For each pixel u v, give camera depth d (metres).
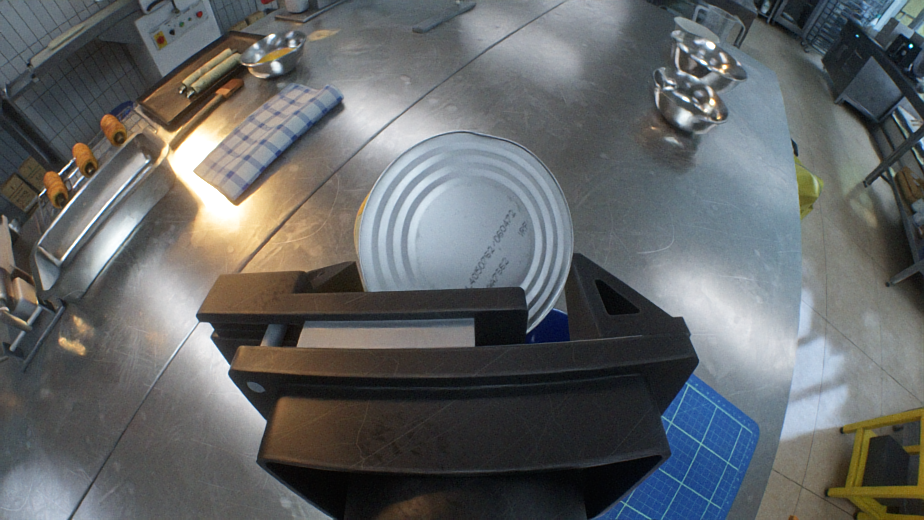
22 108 1.169
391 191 0.115
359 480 0.068
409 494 0.059
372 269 0.116
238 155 0.493
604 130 0.540
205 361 0.357
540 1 0.806
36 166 1.205
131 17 1.205
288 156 0.502
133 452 0.295
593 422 0.063
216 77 0.607
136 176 0.494
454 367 0.071
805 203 1.360
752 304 0.402
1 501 0.221
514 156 0.124
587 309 0.117
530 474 0.062
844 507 0.846
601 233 0.446
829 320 1.288
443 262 0.122
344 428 0.065
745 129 0.592
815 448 0.998
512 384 0.071
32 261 0.339
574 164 0.500
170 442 0.308
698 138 0.555
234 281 0.094
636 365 0.068
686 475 0.305
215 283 0.094
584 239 0.441
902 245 1.586
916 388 1.058
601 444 0.060
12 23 0.890
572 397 0.068
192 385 0.343
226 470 0.303
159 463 0.295
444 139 0.117
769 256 0.440
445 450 0.062
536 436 0.062
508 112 0.549
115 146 0.550
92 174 0.464
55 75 1.271
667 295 0.407
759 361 0.364
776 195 0.505
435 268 0.122
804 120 2.205
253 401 0.080
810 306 1.327
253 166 0.471
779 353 0.368
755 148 0.564
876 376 1.121
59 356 0.336
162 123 0.570
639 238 0.444
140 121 0.584
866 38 2.006
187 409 0.329
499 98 0.566
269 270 0.413
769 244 0.451
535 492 0.060
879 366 1.146
